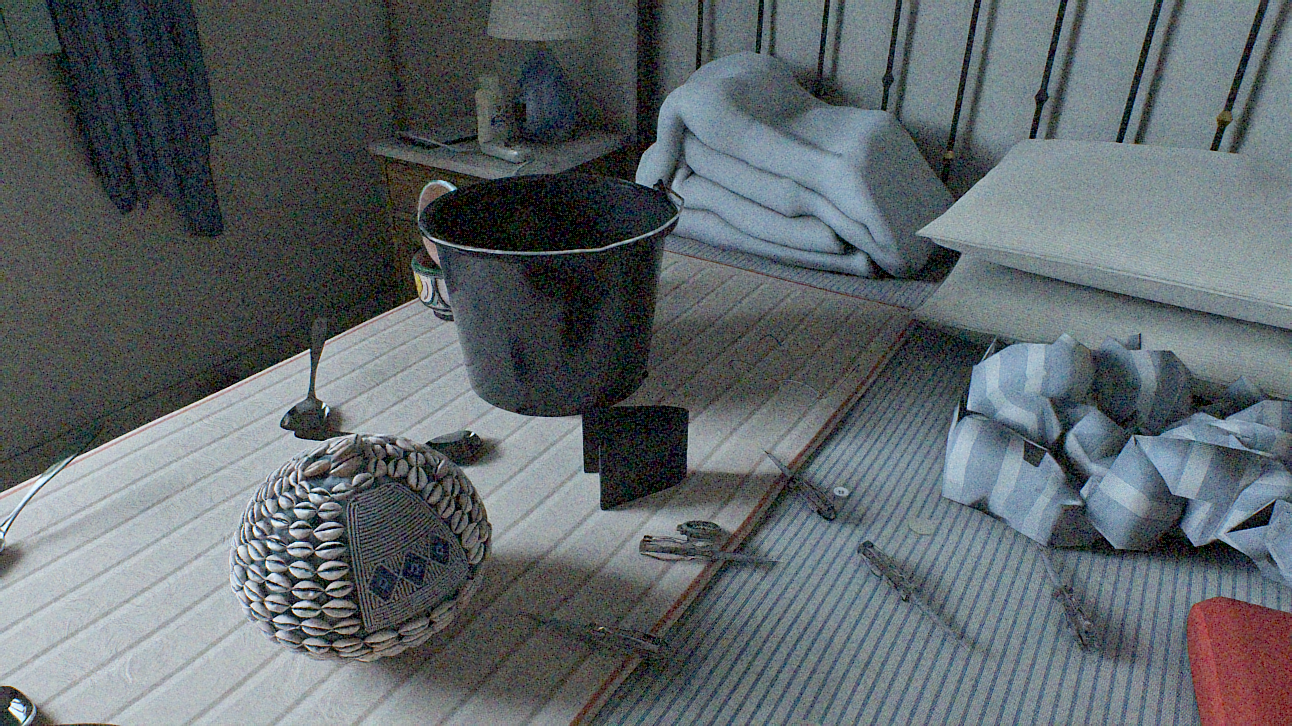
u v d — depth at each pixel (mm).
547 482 932
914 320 1292
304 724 659
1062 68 1413
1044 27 1403
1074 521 835
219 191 1933
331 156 2163
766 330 1261
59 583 790
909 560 834
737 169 1458
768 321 1288
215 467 950
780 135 1421
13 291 1633
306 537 635
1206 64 1306
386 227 2382
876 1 1529
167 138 1696
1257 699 627
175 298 1914
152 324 1885
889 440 1018
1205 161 1110
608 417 913
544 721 662
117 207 1754
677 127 1454
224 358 2061
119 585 788
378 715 667
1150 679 708
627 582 796
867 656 728
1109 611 776
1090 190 1084
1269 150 1307
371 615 632
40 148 1606
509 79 2062
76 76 1551
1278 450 795
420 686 691
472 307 989
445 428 1023
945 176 1559
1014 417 890
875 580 806
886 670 715
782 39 1652
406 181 1858
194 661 712
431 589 656
